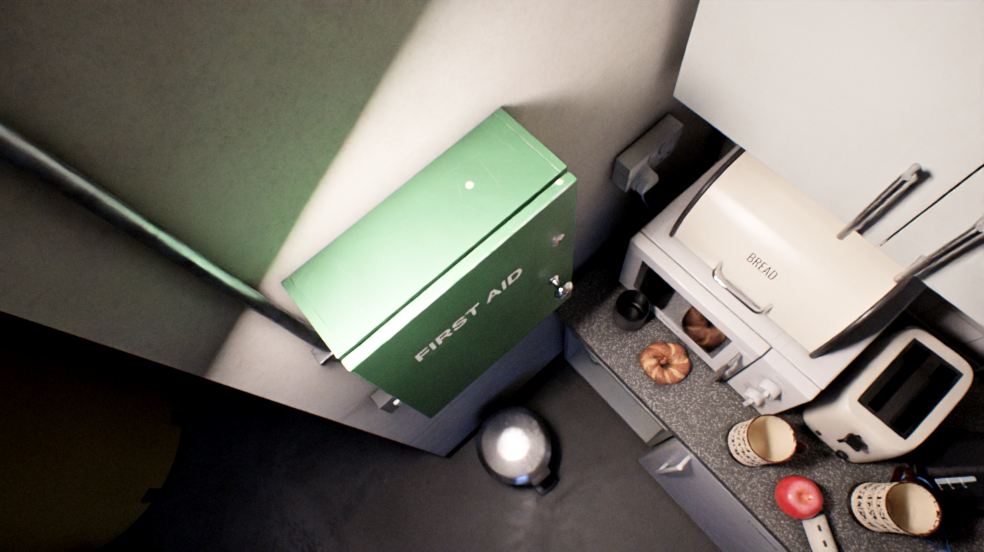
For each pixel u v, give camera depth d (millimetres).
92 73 361
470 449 2228
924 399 1130
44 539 1938
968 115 601
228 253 563
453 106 637
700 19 807
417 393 827
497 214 645
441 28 538
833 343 1000
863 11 615
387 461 2254
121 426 2077
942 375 1134
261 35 420
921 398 1147
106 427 2007
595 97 856
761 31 738
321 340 776
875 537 1183
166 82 397
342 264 649
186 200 482
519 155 669
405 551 2128
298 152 529
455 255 634
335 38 466
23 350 1748
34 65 337
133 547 2267
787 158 855
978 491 1069
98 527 2128
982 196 650
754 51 769
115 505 2133
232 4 389
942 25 562
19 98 344
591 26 709
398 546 2137
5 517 1727
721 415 1307
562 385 2268
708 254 1125
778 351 1084
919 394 1158
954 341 1280
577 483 2132
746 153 1055
